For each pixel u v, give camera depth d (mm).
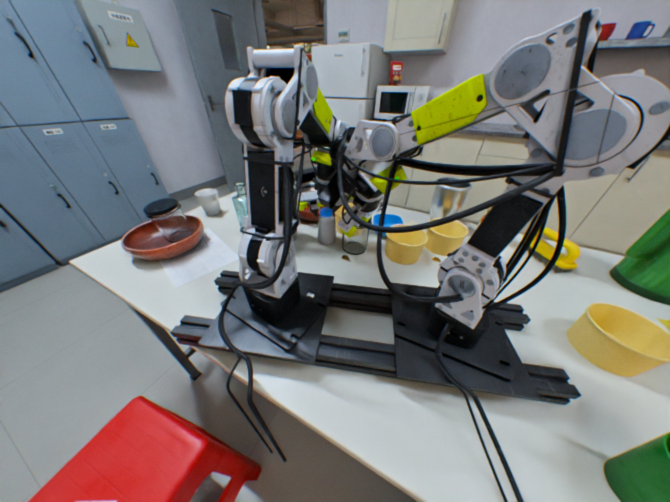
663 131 155
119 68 1813
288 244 276
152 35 2044
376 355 363
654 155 1384
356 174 351
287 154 309
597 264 633
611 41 1394
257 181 314
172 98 2318
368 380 369
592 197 1618
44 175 1464
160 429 540
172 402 976
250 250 330
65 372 1070
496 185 1848
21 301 1411
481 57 1887
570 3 1555
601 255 669
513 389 320
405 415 331
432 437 310
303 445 867
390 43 1861
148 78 2105
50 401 971
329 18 2221
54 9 1322
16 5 1215
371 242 703
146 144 2235
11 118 1307
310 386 360
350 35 2216
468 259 286
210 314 470
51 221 1548
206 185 2918
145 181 1937
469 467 286
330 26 2252
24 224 1449
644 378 380
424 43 1767
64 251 1645
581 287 556
